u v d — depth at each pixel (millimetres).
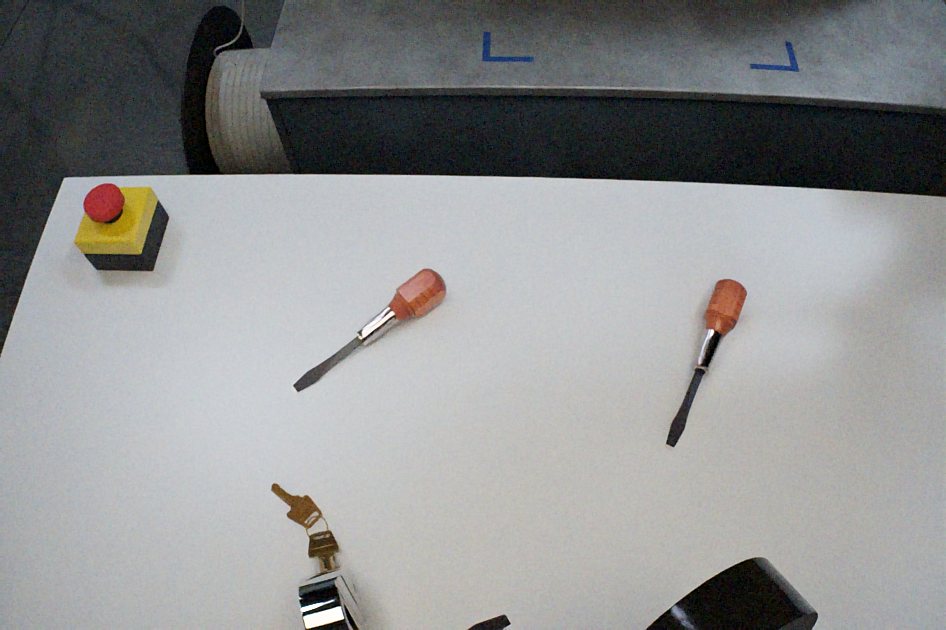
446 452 656
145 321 730
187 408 684
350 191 793
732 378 677
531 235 758
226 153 1245
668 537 613
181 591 604
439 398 680
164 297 742
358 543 621
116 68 2030
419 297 696
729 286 685
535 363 693
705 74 833
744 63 840
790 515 615
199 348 713
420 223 770
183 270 756
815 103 822
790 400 664
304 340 713
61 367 709
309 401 684
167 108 1938
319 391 688
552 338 704
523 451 654
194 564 615
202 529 630
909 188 955
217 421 677
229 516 635
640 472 640
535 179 791
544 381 684
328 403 682
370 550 618
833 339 690
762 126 876
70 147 1895
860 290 714
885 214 755
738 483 631
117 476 654
